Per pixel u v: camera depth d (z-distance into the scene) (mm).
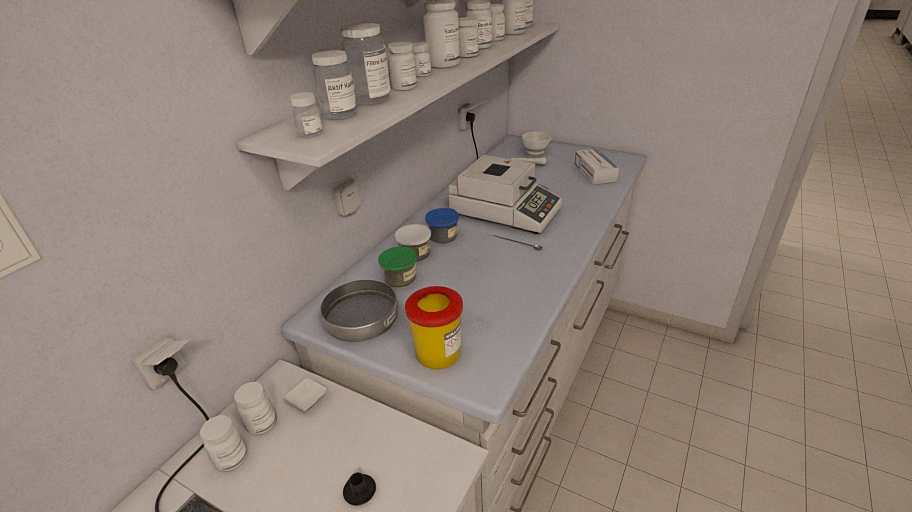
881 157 4060
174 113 966
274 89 1159
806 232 3217
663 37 1907
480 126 2151
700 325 2480
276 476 1093
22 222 793
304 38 1200
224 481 1089
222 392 1240
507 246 1631
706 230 2217
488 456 1128
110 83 856
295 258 1353
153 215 978
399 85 1345
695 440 2022
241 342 1255
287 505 1038
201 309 1128
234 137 1096
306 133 1085
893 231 3183
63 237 849
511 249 1616
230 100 1066
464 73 1469
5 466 855
